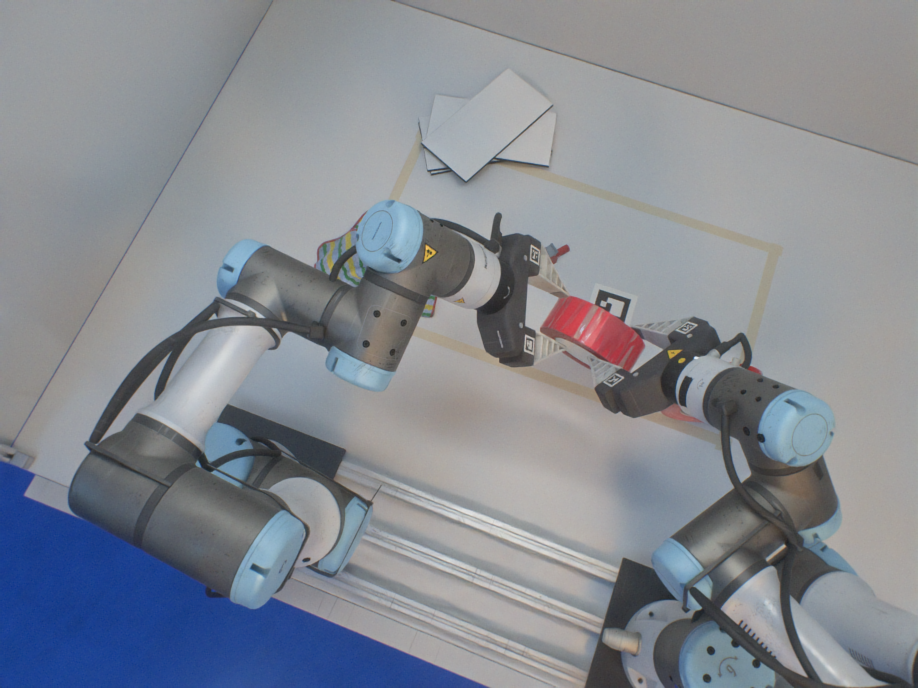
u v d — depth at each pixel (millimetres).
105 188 1016
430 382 1053
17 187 864
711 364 701
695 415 708
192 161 1165
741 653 727
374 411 1038
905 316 1094
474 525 970
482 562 974
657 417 1040
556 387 1053
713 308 1094
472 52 1238
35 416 1031
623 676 908
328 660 1594
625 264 1116
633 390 755
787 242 1131
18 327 948
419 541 982
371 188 1153
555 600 941
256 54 1232
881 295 1104
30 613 1618
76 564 1652
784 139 1190
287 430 1002
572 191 1155
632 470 1016
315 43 1241
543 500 1001
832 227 1140
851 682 563
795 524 649
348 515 778
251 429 1001
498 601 959
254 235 1125
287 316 651
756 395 632
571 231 1133
